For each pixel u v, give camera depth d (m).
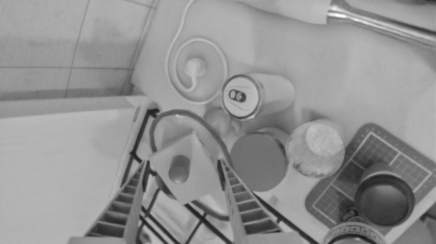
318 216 0.406
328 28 0.364
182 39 0.507
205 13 0.471
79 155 0.535
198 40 0.483
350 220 0.323
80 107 0.432
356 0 0.336
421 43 0.275
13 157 0.411
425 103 0.308
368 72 0.343
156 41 0.543
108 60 0.533
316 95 0.388
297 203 0.426
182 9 0.497
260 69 0.431
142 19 0.539
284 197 0.438
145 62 0.568
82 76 0.504
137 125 0.625
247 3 0.392
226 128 0.445
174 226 0.660
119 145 0.618
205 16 0.472
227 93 0.309
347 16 0.315
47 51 0.414
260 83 0.288
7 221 0.474
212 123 0.446
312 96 0.391
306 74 0.392
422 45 0.276
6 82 0.385
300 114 0.405
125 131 0.606
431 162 0.310
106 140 0.574
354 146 0.364
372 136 0.349
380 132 0.342
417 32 0.272
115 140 0.597
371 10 0.328
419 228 1.031
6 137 0.382
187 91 0.506
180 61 0.516
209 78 0.486
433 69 0.298
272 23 0.408
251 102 0.294
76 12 0.415
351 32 0.347
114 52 0.533
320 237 0.459
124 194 0.158
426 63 0.302
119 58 0.554
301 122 0.406
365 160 0.358
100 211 0.718
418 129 0.317
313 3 0.321
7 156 0.401
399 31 0.283
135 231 0.147
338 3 0.312
